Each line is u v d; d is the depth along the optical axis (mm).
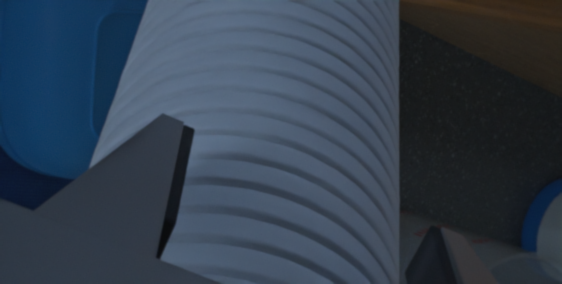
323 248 161
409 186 562
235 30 201
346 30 210
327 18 209
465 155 579
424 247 165
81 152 404
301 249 158
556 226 596
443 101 562
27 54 397
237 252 153
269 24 201
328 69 197
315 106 187
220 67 191
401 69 542
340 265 161
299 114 182
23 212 75
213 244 154
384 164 194
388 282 173
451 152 573
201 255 152
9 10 404
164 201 131
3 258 69
